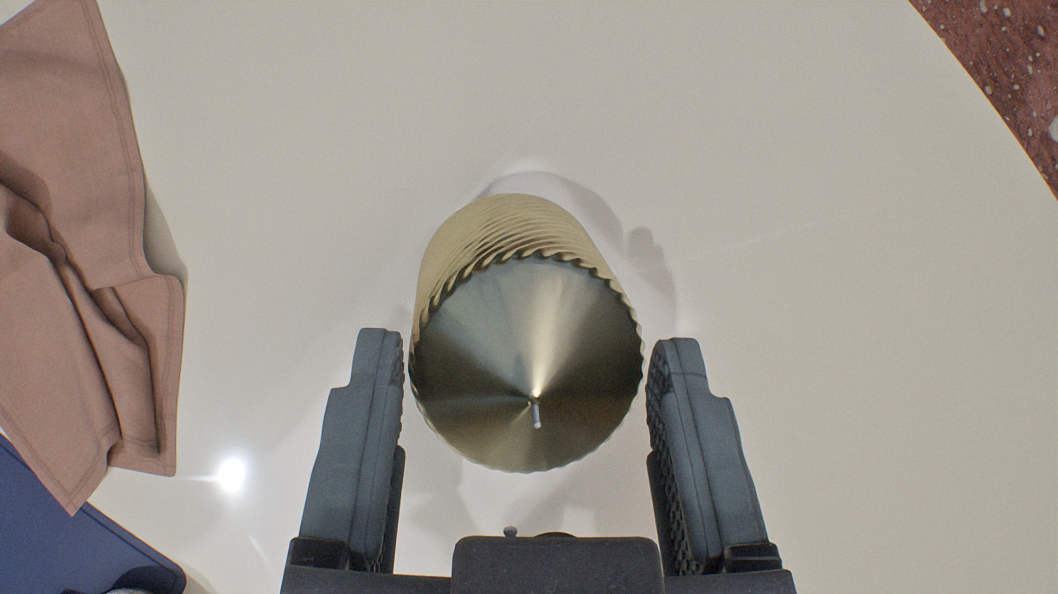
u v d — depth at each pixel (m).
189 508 0.341
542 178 0.367
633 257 0.372
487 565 0.104
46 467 0.327
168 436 0.339
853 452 0.390
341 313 0.353
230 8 0.346
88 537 0.331
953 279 0.401
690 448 0.166
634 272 0.372
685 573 0.158
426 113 0.359
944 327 0.400
